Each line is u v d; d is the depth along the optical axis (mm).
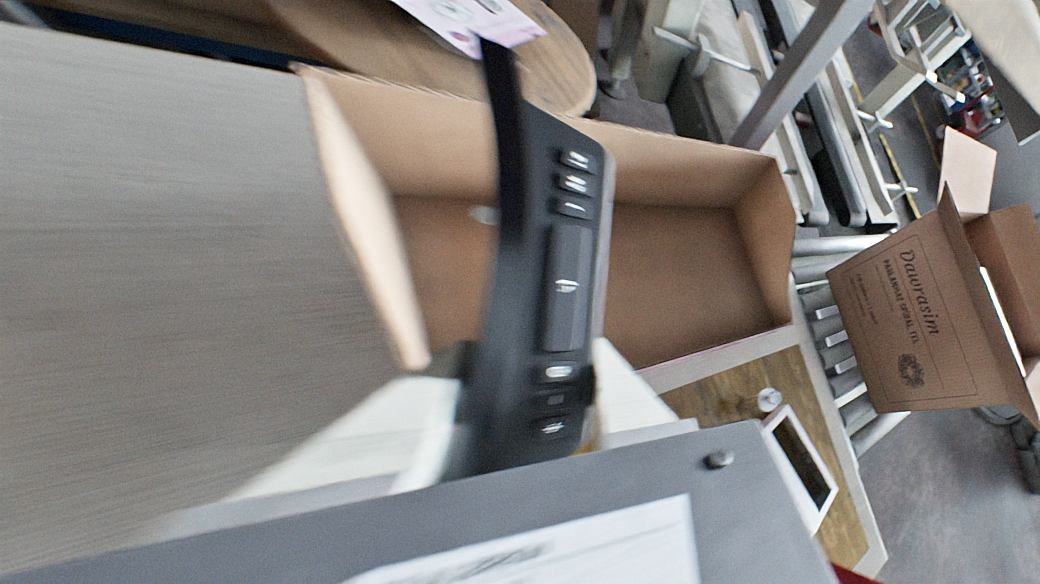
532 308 119
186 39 568
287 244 216
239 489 183
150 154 194
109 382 169
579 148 134
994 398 598
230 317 196
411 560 56
